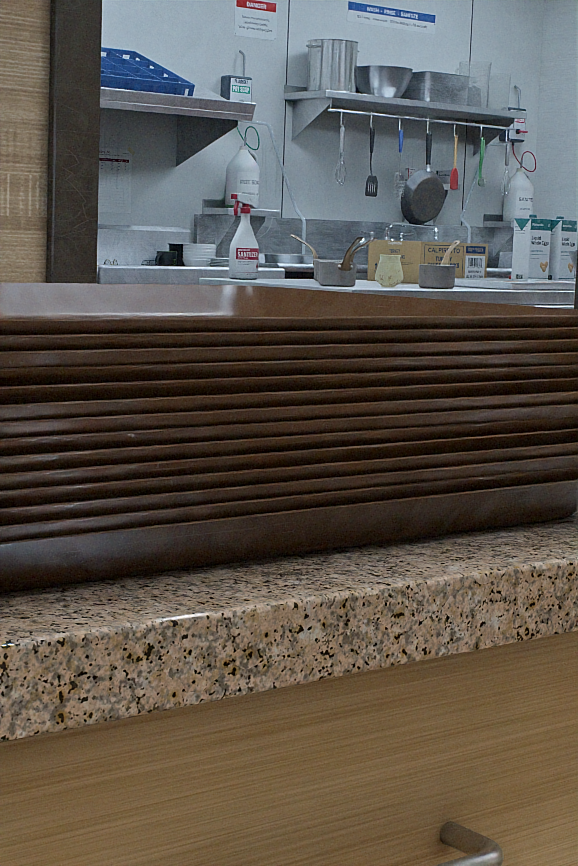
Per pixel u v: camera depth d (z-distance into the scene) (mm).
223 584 582
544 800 700
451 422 671
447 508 678
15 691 493
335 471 630
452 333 663
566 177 8402
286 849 607
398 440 655
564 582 652
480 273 5328
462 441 676
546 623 648
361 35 7693
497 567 630
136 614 531
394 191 7574
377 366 640
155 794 564
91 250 1504
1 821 524
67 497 552
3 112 1441
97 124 1491
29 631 504
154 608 541
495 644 631
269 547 623
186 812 573
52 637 500
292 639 562
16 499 539
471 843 646
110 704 516
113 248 6902
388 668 629
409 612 597
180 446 579
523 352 696
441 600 608
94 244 1505
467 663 658
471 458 679
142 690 523
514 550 666
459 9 8080
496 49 8281
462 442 677
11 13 1434
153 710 528
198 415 581
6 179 1452
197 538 593
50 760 534
